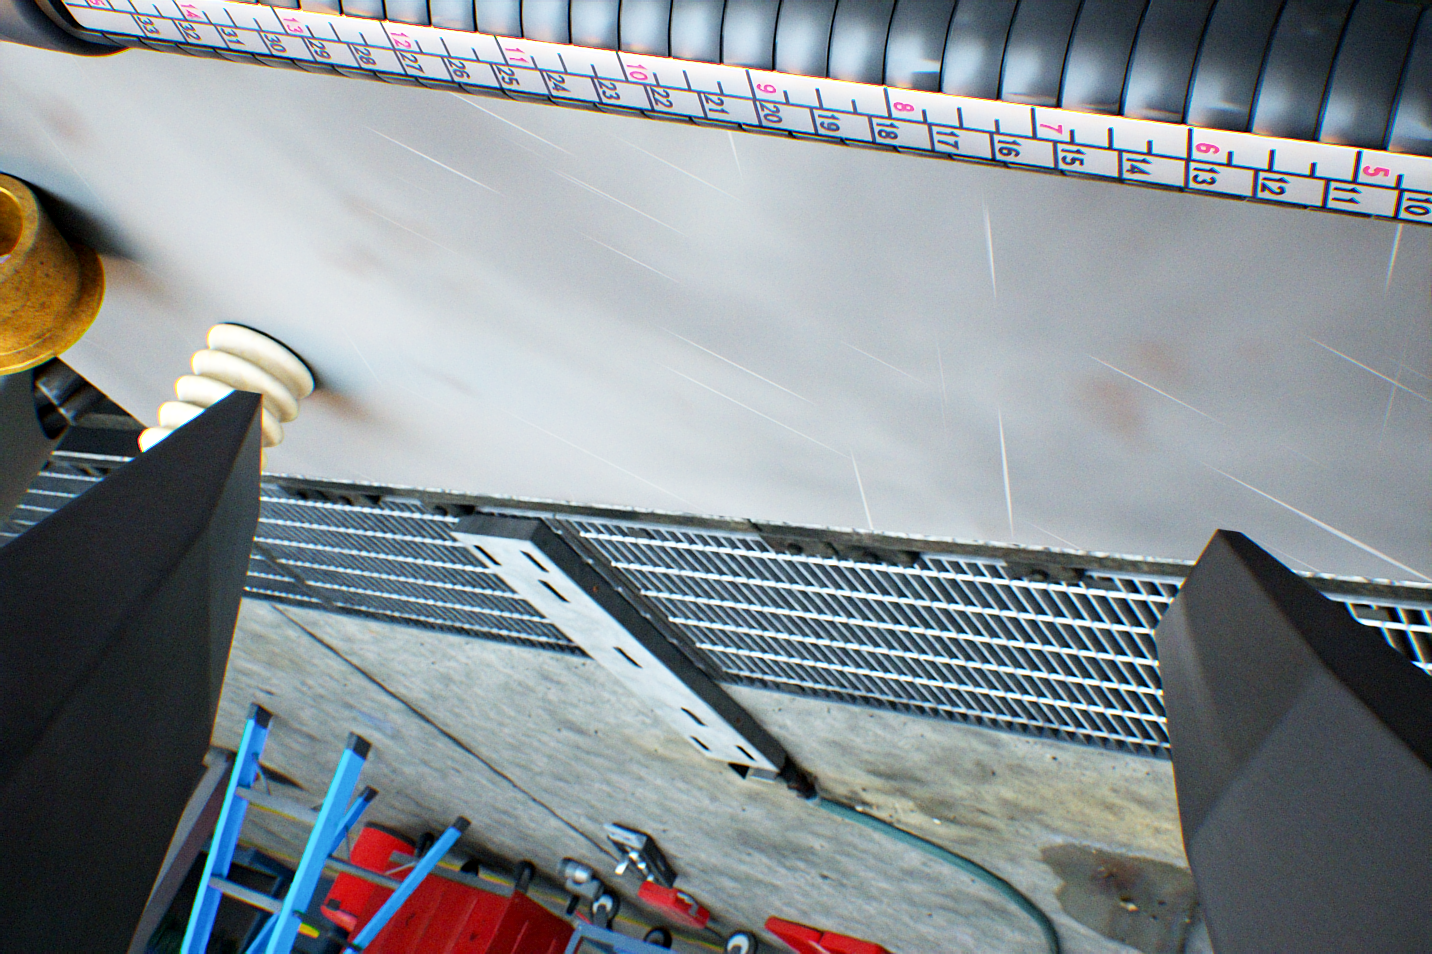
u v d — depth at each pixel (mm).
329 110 211
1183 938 3609
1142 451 204
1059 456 213
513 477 297
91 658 66
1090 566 2031
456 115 200
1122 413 198
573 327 236
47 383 1245
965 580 2480
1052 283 181
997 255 181
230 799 5528
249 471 91
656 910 5965
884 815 3715
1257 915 93
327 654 4547
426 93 199
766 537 2550
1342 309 166
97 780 71
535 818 5383
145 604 71
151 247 272
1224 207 160
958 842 3665
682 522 2434
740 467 255
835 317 206
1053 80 124
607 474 278
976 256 183
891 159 174
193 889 10941
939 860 3857
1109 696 2619
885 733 3217
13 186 268
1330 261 160
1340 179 121
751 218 194
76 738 66
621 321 229
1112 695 2621
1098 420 202
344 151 219
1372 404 177
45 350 273
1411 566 202
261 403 93
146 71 222
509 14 141
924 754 3232
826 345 212
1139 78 122
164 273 280
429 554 3425
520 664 3844
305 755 6109
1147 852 3204
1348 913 85
